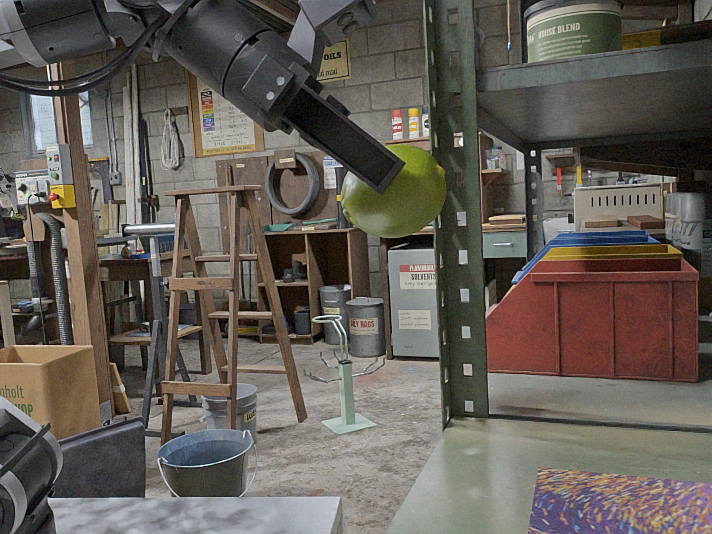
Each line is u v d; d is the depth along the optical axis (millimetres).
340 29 411
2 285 3056
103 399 3088
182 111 5104
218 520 620
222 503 656
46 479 466
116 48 5288
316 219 4798
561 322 718
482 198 3839
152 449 2716
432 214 398
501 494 449
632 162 1460
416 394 3266
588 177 3855
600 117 997
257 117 408
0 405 472
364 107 4571
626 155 1463
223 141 5015
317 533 584
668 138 1330
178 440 2190
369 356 4091
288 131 376
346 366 2831
